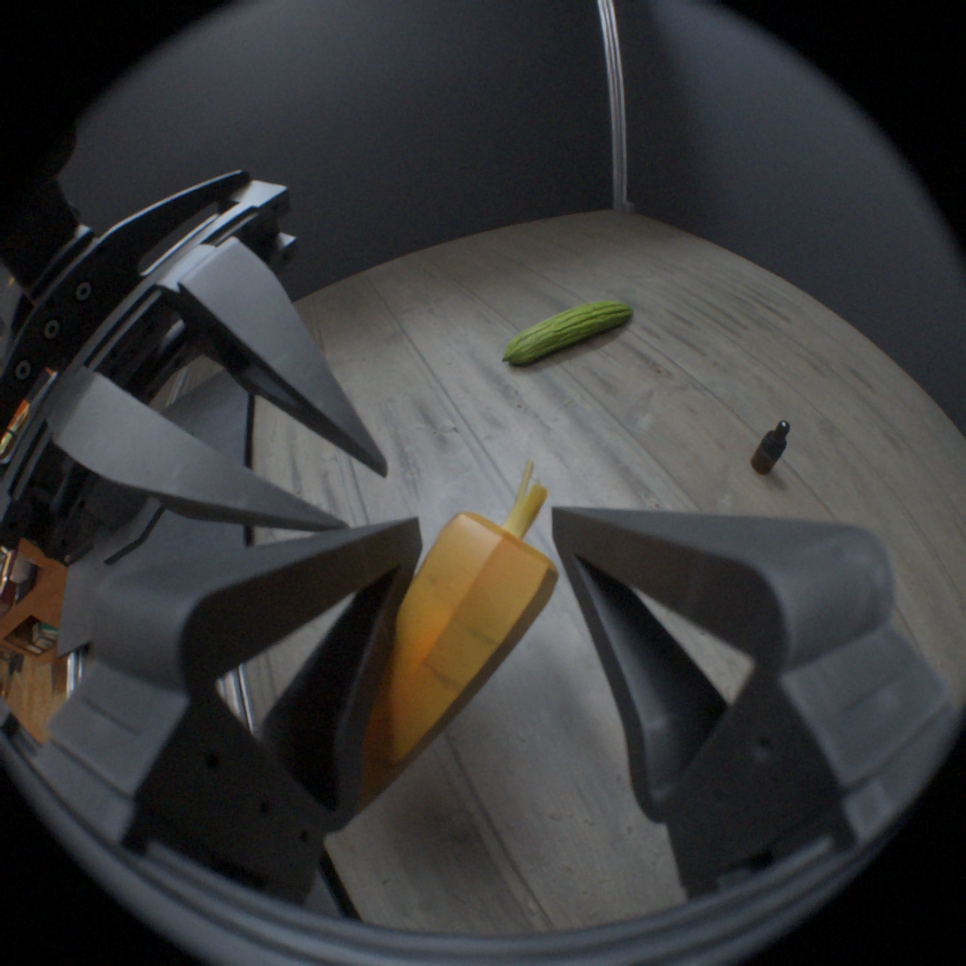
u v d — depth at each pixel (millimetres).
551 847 138
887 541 182
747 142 322
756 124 277
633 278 466
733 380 315
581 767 165
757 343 346
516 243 608
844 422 259
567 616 221
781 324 366
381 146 465
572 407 324
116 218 311
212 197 79
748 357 333
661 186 573
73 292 51
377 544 71
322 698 55
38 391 185
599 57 380
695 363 337
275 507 71
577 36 332
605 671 63
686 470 266
